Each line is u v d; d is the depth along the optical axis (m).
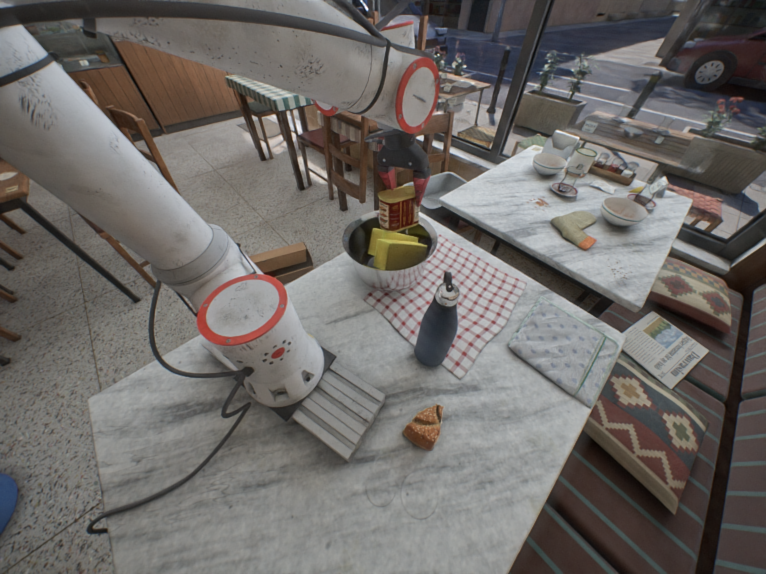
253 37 0.182
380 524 0.396
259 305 0.353
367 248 0.774
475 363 0.570
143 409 0.497
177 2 0.133
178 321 1.485
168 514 0.398
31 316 1.488
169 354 0.572
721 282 1.027
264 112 2.557
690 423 0.682
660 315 1.013
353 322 0.634
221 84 3.362
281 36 0.192
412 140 0.496
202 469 0.437
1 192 0.999
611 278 0.743
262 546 0.378
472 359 0.574
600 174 1.141
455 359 0.574
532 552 0.579
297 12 0.193
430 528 0.394
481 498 0.418
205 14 0.141
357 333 0.614
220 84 3.355
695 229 1.209
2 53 0.185
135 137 3.112
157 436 0.468
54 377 1.260
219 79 3.320
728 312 0.936
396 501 0.415
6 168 1.129
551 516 0.620
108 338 1.406
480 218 0.924
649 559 0.571
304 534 0.387
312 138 2.106
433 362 0.538
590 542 0.605
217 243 0.387
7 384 1.232
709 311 0.937
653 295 1.009
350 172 2.679
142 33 0.154
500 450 0.463
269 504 0.409
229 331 0.326
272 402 0.447
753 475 0.597
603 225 0.910
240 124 3.529
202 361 0.563
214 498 0.413
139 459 0.444
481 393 0.528
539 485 0.430
